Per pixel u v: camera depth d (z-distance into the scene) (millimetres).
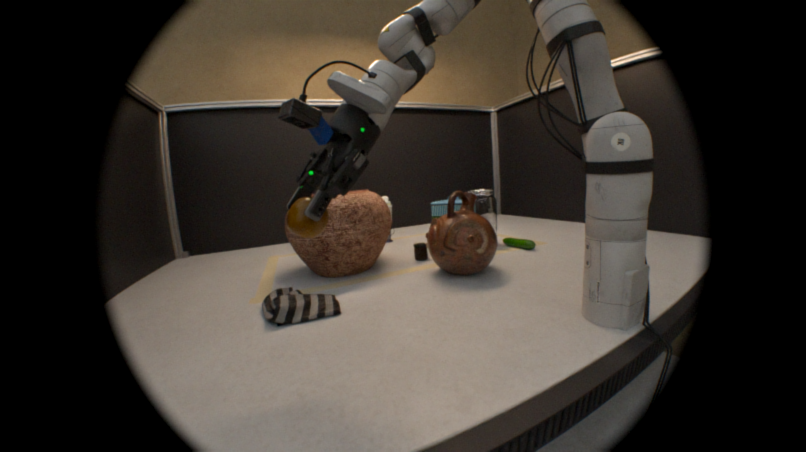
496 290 585
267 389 321
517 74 1940
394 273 757
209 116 1183
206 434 240
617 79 1009
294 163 1350
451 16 412
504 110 1671
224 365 371
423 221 1649
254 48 1316
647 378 805
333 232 672
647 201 348
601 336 369
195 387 317
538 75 1768
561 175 1358
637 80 930
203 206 1213
